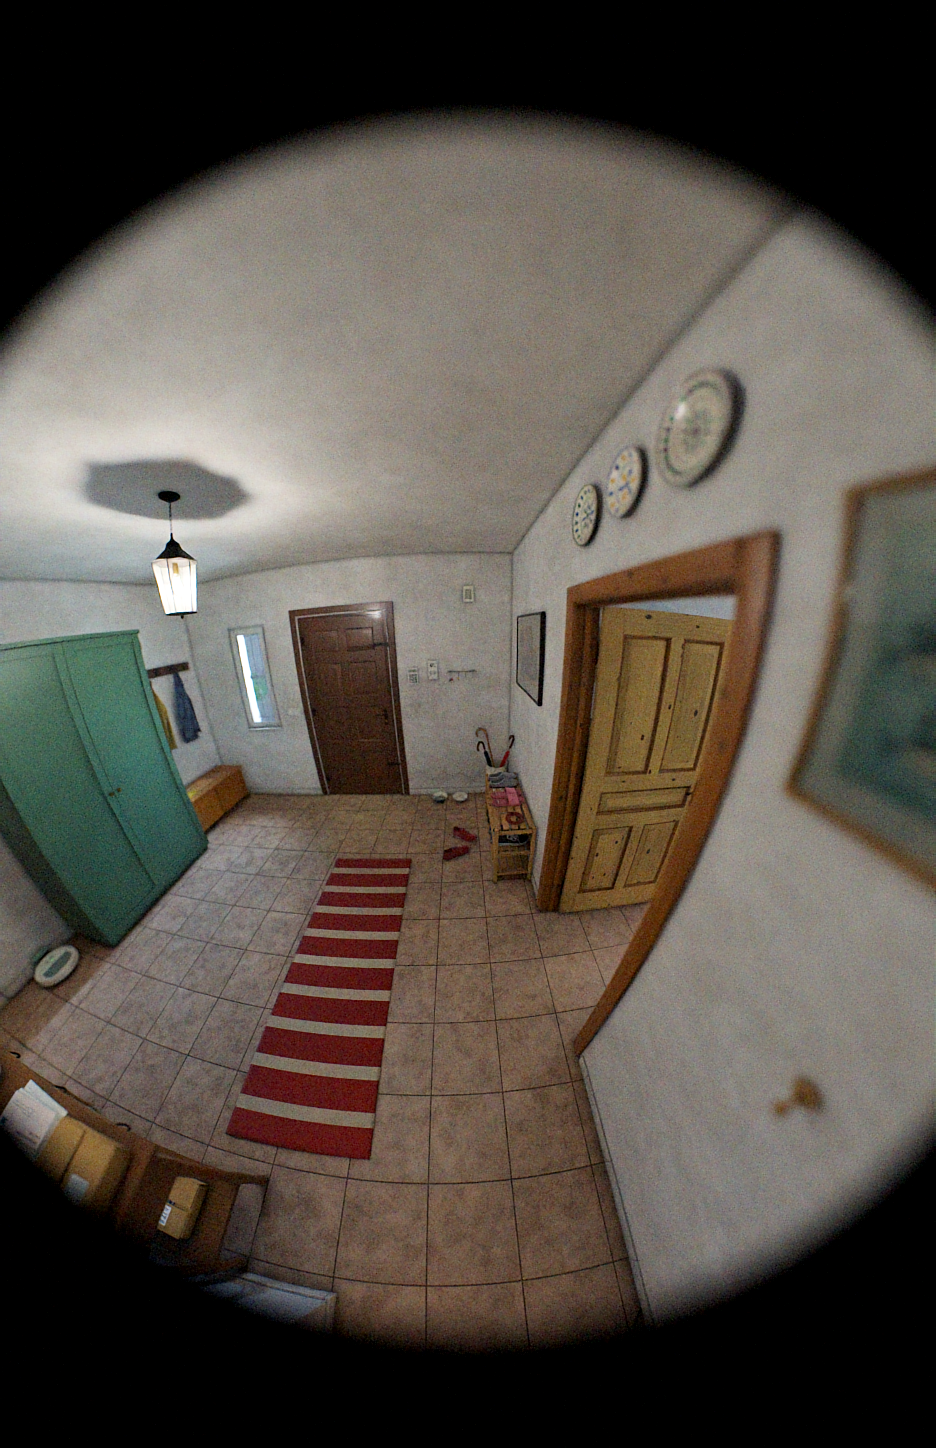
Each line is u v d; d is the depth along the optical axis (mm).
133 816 1538
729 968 411
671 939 595
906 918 161
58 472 429
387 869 2280
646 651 1254
